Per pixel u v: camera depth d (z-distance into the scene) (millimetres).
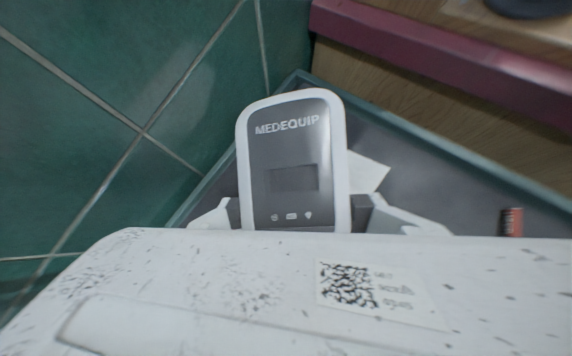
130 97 171
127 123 187
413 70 234
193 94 218
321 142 96
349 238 63
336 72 322
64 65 128
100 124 168
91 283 67
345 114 284
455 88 228
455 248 52
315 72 353
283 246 65
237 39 212
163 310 55
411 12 208
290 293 50
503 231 216
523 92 185
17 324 58
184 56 182
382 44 234
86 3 117
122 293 61
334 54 298
